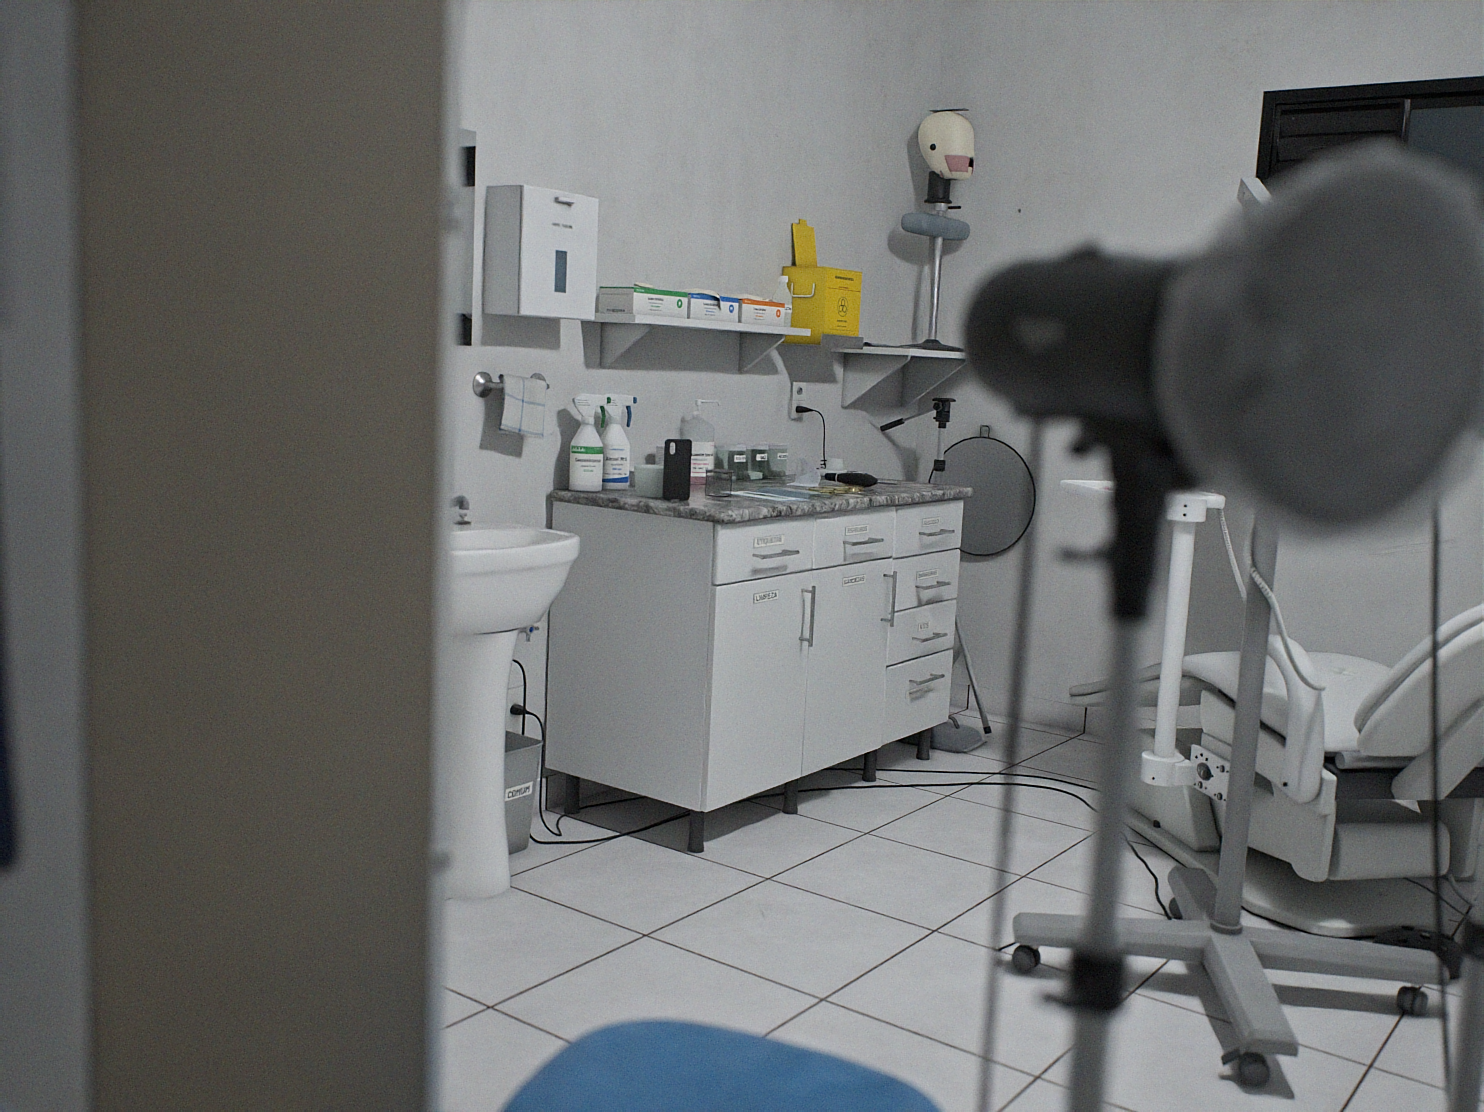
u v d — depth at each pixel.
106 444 0.909
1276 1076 2.522
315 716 1.069
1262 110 4.366
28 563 0.862
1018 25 4.814
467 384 3.388
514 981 2.750
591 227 3.484
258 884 1.045
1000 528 4.976
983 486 5.001
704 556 3.380
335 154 1.022
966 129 4.682
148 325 0.922
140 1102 0.987
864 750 4.036
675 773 3.491
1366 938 3.176
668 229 3.915
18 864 0.849
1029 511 0.930
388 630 1.116
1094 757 4.571
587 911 3.111
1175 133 4.530
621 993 2.721
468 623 3.003
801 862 3.481
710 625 3.389
